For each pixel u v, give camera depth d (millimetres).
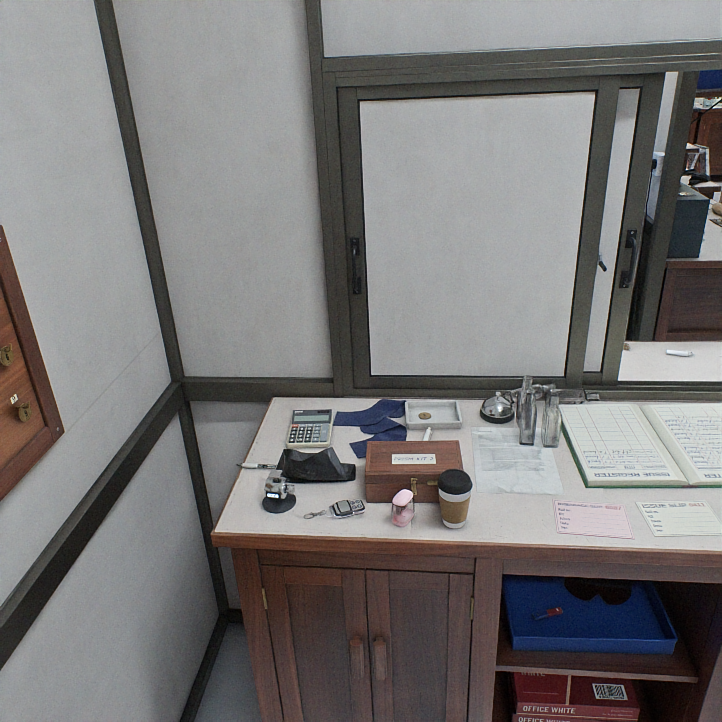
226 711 1894
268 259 1597
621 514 1255
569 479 1363
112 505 1386
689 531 1205
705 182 4030
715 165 7633
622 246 1500
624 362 1824
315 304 1639
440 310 1596
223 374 1764
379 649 1366
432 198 1472
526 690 1638
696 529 1208
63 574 1202
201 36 1380
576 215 1456
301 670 1475
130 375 1519
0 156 1058
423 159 1435
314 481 1395
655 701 1663
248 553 1311
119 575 1471
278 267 1604
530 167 1419
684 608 1476
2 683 1070
